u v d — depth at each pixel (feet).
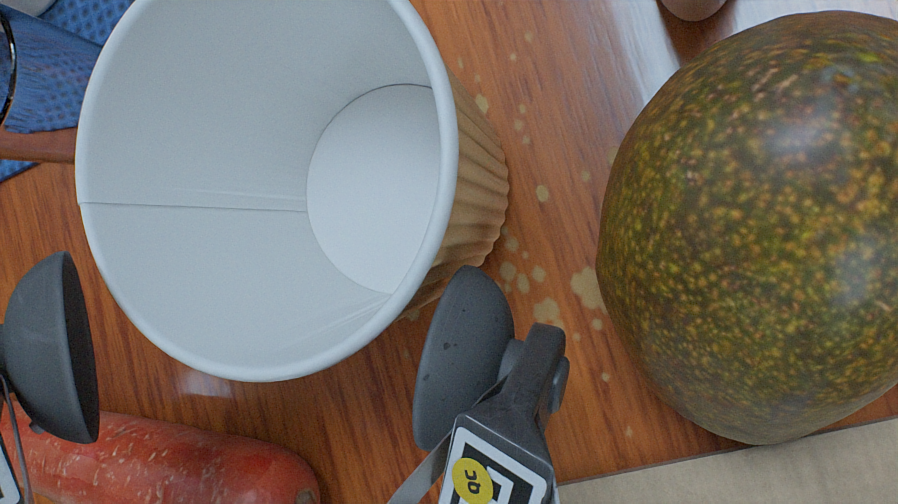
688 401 0.497
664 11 0.637
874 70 0.373
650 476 0.632
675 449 0.637
